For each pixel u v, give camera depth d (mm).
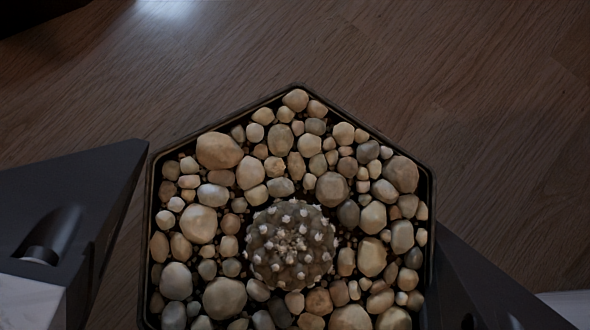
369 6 421
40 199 97
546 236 385
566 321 120
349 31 413
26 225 89
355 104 397
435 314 130
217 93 386
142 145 133
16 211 91
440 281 130
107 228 103
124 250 349
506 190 391
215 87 388
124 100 377
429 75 410
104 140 367
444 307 125
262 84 392
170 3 402
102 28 390
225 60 394
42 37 383
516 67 421
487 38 426
